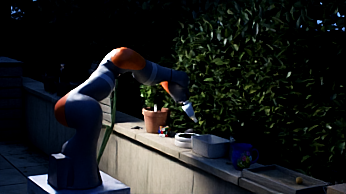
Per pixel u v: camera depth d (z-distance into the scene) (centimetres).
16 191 374.0
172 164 298.8
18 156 465.3
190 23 358.7
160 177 310.3
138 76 293.3
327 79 266.7
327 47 262.9
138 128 339.1
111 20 451.7
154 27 391.8
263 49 292.0
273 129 310.3
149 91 320.4
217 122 337.6
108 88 271.1
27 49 637.4
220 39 318.4
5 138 519.4
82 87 266.3
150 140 312.8
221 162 269.8
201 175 275.3
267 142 304.8
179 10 369.6
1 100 512.0
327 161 276.9
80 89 265.2
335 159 258.9
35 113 499.7
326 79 267.1
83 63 502.3
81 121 253.0
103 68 279.9
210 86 339.7
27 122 521.3
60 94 459.8
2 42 612.8
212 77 335.7
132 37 423.7
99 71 274.4
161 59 391.3
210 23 340.5
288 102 284.3
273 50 279.1
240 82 320.2
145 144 318.5
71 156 256.2
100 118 257.6
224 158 278.1
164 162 306.0
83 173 256.5
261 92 292.5
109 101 353.2
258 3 323.5
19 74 517.6
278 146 307.6
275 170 254.4
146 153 323.4
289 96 282.3
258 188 233.9
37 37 645.7
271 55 282.6
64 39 541.9
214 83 337.8
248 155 253.4
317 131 262.5
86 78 493.8
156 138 316.5
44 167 436.1
